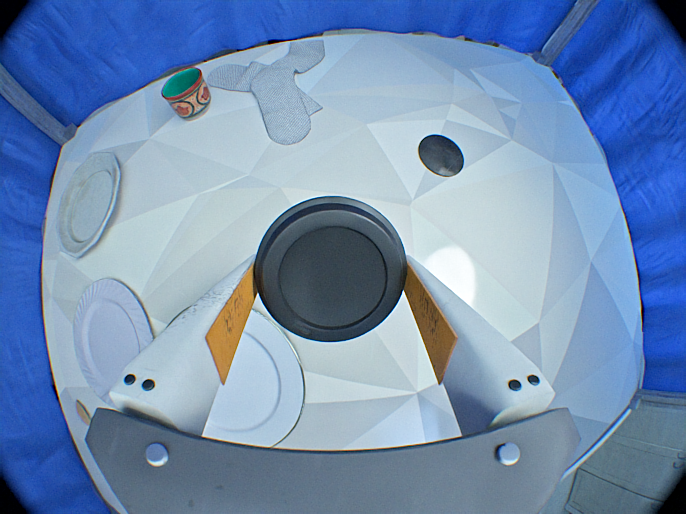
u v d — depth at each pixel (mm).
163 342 74
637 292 455
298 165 463
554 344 421
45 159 400
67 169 449
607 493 504
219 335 93
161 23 350
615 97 380
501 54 577
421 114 498
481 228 457
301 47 495
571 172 503
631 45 201
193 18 381
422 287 124
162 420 54
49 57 194
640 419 538
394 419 390
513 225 462
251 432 362
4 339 201
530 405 56
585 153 524
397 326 419
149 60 441
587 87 488
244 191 450
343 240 134
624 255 473
